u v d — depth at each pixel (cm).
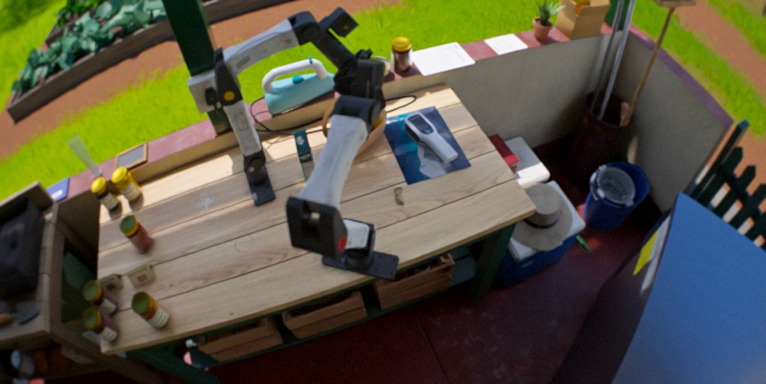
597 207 182.4
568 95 187.3
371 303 162.9
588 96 185.3
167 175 129.3
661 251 98.8
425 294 163.4
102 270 105.7
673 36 309.7
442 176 123.2
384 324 172.7
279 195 121.7
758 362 66.8
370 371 159.4
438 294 180.4
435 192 119.8
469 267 170.6
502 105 174.3
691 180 154.0
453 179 122.4
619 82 185.1
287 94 130.7
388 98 147.2
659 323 83.1
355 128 73.9
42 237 101.8
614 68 165.1
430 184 121.6
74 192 118.1
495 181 121.1
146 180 129.3
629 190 177.7
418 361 161.3
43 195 106.7
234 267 106.9
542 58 160.3
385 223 114.1
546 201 153.1
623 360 79.0
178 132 132.7
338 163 70.7
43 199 107.8
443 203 117.2
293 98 132.1
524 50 153.0
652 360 77.3
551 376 151.0
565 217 159.6
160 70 309.5
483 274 150.7
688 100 141.8
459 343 165.2
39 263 95.1
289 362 162.3
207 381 142.5
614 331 104.0
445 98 144.9
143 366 142.5
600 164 193.7
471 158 127.3
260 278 104.8
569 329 163.7
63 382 143.0
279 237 112.6
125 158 125.4
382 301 153.7
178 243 112.1
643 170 187.2
